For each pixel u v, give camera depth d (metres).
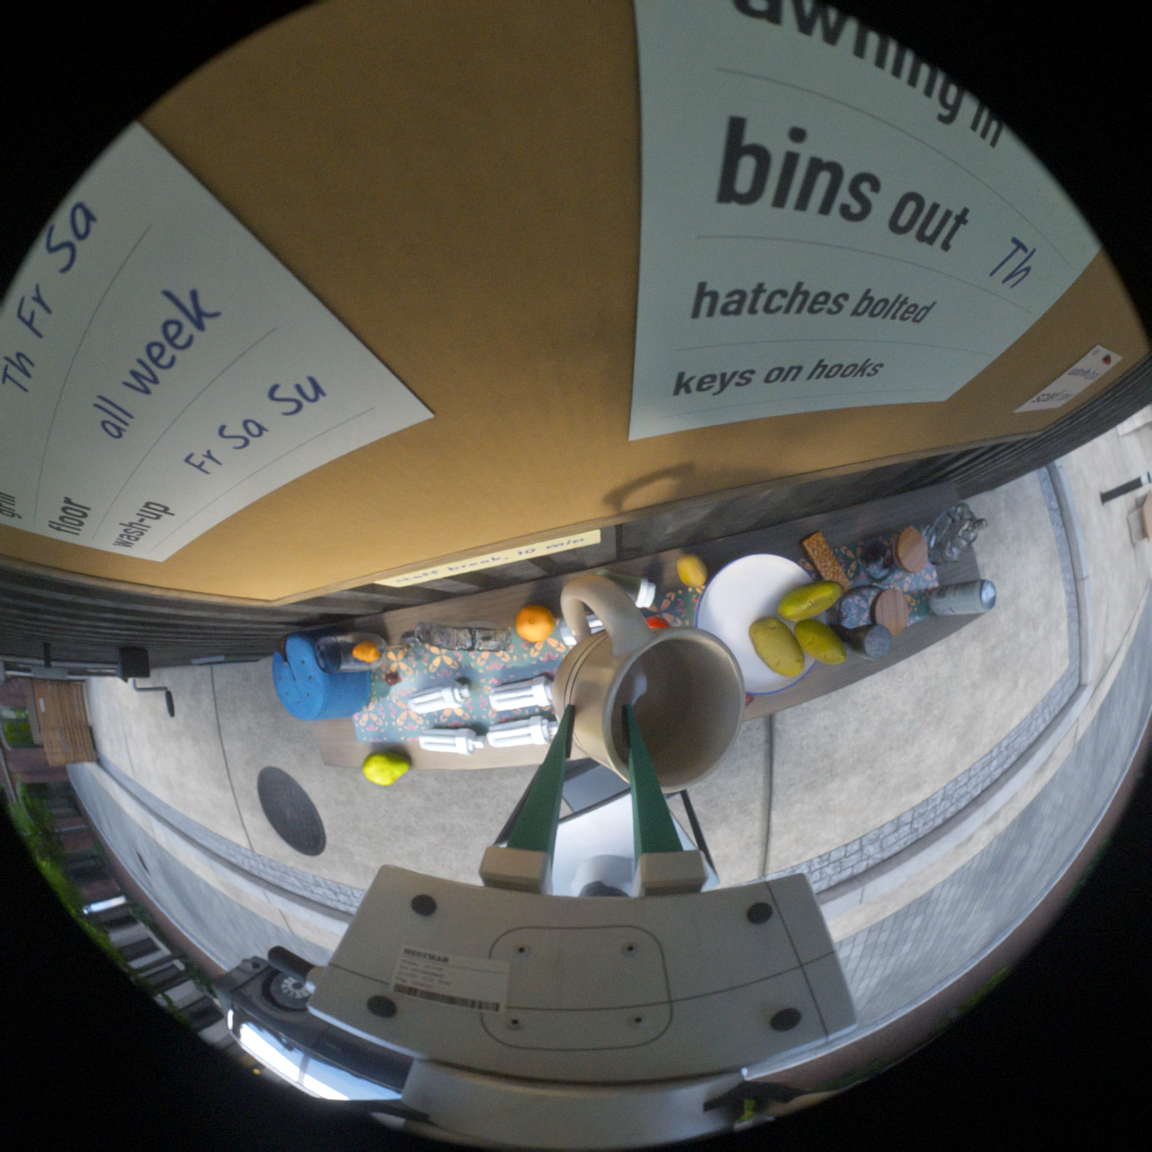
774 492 0.353
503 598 0.597
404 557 0.248
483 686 0.573
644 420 0.131
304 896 1.366
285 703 0.502
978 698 1.074
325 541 0.180
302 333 0.056
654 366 0.099
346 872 1.390
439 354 0.078
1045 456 0.510
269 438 0.084
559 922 0.052
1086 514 0.930
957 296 0.054
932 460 0.349
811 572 0.529
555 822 0.100
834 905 0.896
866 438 0.183
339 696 0.524
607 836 0.644
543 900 0.058
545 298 0.068
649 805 0.098
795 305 0.074
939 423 0.165
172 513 0.095
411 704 0.544
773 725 1.301
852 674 0.485
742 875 1.152
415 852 1.385
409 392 0.088
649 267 0.062
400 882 0.059
